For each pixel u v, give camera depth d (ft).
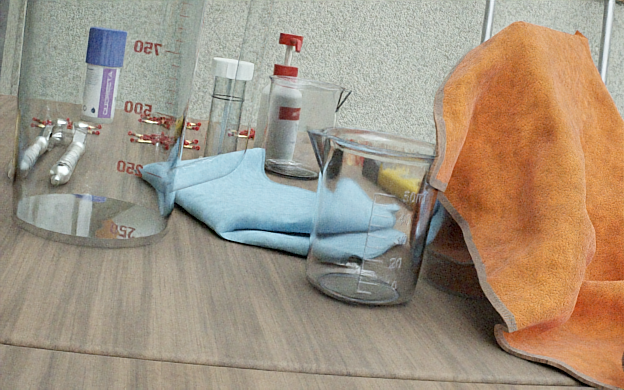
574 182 1.291
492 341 1.280
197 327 1.140
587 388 1.143
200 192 1.725
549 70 1.363
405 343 1.214
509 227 1.358
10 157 1.960
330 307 1.316
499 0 6.444
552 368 1.202
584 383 1.174
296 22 6.178
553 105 1.332
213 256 1.475
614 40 6.723
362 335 1.219
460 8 6.398
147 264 1.366
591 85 1.489
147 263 1.371
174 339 1.085
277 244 1.558
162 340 1.075
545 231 1.278
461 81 1.335
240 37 6.123
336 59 6.306
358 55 6.331
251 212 1.609
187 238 1.556
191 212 1.693
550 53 1.384
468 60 1.379
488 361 1.194
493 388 1.098
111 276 1.278
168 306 1.198
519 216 1.350
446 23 6.405
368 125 6.481
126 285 1.251
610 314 1.339
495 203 1.389
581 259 1.266
